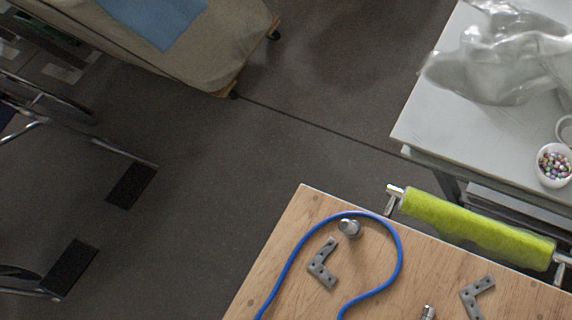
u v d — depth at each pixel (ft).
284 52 6.684
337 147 5.948
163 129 6.142
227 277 5.224
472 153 2.956
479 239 2.861
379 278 2.491
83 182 5.816
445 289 2.456
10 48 6.859
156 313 5.065
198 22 5.053
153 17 4.321
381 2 7.083
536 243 2.776
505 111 3.093
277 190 5.695
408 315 2.401
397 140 3.035
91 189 5.769
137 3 4.148
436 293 2.448
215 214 5.573
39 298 4.757
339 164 5.836
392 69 6.494
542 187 2.837
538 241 2.792
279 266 2.535
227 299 5.113
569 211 3.109
